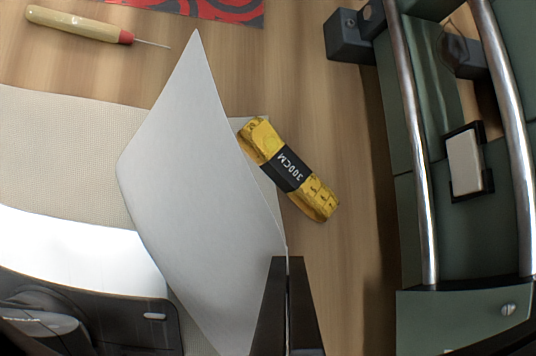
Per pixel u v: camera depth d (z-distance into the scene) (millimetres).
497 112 427
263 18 350
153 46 294
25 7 258
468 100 412
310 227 269
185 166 158
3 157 197
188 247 160
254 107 303
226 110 292
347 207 289
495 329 111
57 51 256
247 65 320
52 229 185
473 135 201
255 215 119
